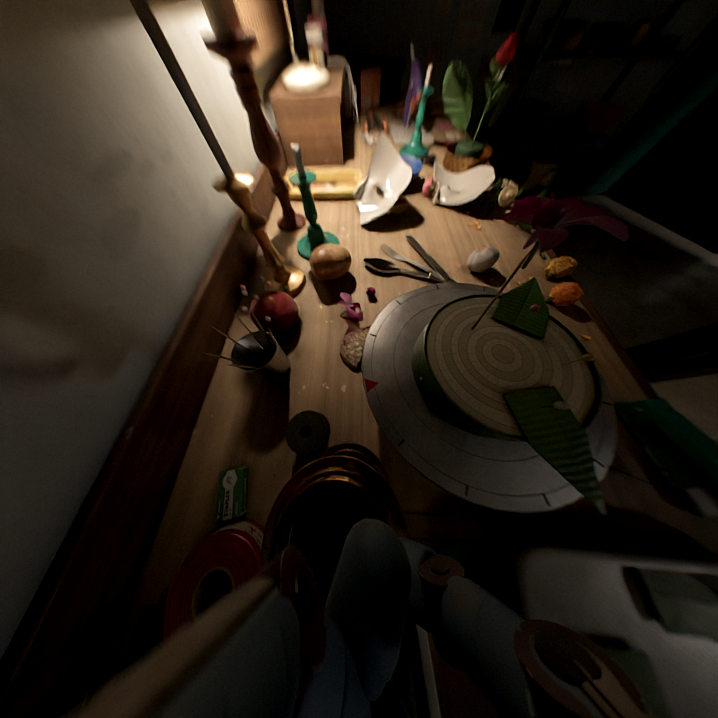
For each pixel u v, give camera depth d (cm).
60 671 13.0
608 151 163.8
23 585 12.4
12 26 12.1
